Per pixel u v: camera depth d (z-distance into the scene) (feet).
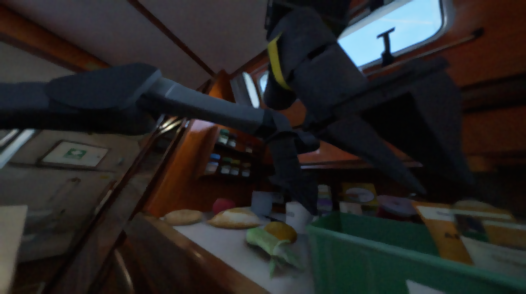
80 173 5.488
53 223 4.343
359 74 0.317
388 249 0.326
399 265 0.310
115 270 0.698
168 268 0.466
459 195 1.508
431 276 0.279
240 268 0.524
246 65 2.151
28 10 1.829
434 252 0.565
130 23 1.834
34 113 0.410
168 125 2.553
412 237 0.620
